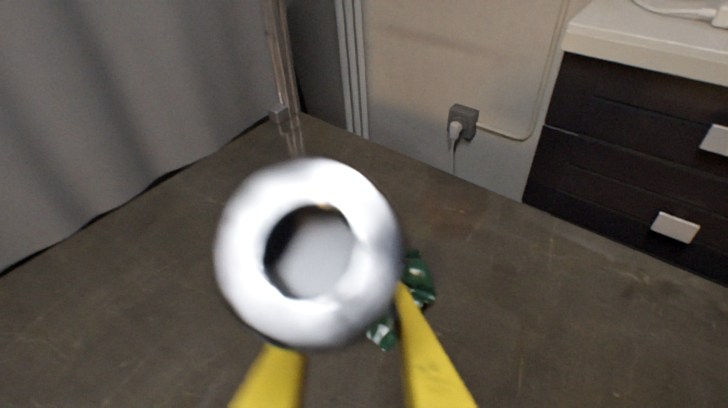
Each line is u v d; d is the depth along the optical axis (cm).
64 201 60.3
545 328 48.5
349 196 8.8
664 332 47.5
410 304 15.9
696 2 67.0
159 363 47.2
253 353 47.6
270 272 9.1
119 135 62.8
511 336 47.9
